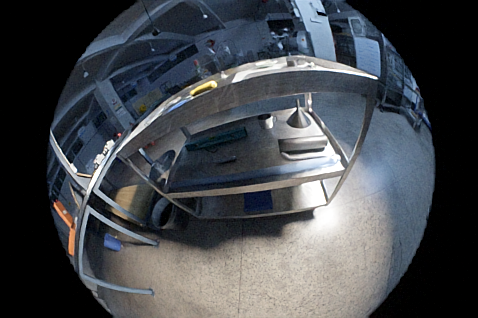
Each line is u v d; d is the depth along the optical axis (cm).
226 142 68.8
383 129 78.3
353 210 58.5
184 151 79.1
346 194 67.7
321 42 113.4
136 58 251.0
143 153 97.5
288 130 59.2
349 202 63.3
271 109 171.4
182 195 53.0
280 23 429.6
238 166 54.6
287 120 63.2
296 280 47.4
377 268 21.0
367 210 52.2
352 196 64.5
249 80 17.5
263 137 61.6
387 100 80.5
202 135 84.4
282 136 57.8
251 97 20.0
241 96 19.9
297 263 54.7
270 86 18.0
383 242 30.0
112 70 163.3
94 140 309.6
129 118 301.3
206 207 84.2
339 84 14.5
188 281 61.7
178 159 72.3
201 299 50.3
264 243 70.4
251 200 76.5
